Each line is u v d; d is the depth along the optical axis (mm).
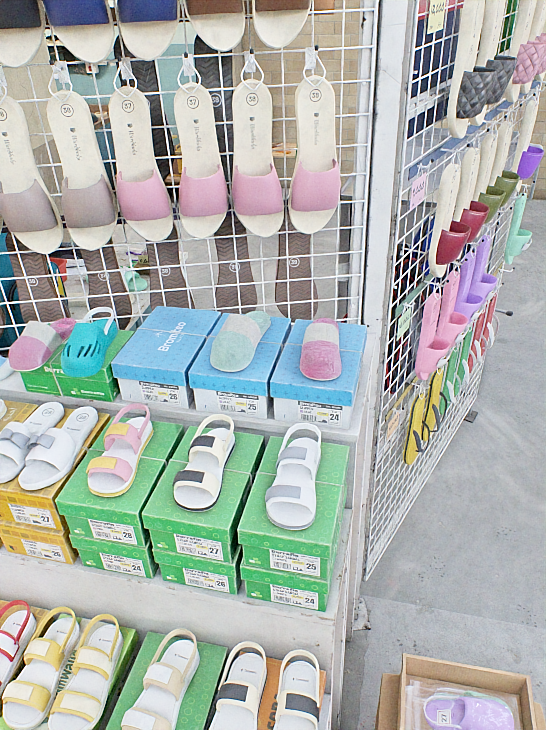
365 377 1086
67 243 2297
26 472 918
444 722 1240
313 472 870
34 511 928
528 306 3443
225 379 964
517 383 2861
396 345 1504
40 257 1137
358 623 1883
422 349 1484
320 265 3971
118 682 1000
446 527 2182
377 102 987
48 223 982
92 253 1143
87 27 852
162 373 990
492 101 1235
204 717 926
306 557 836
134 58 913
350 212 2493
